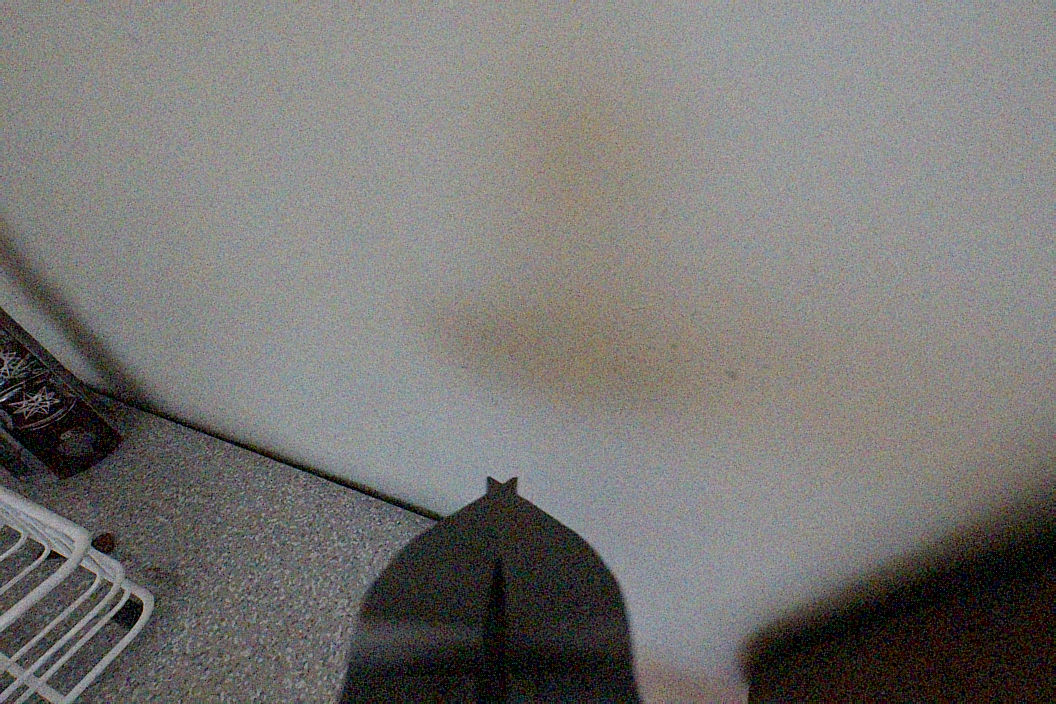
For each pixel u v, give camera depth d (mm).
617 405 203
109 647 267
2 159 259
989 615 160
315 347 265
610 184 141
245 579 303
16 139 242
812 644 273
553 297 178
